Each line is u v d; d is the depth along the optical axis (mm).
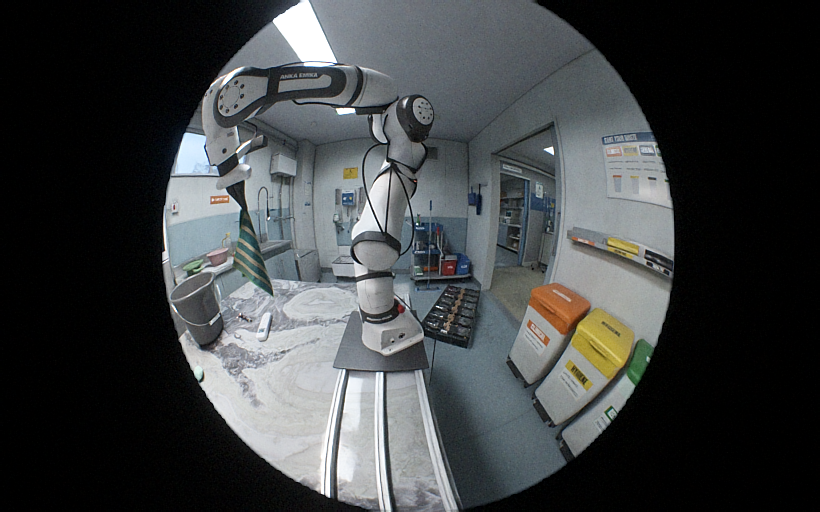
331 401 215
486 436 381
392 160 342
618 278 325
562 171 771
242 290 518
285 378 217
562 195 820
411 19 287
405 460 99
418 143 353
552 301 645
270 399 123
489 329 1431
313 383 248
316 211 2550
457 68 809
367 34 385
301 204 2122
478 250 2457
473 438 391
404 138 326
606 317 318
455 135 2334
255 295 533
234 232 853
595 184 487
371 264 293
